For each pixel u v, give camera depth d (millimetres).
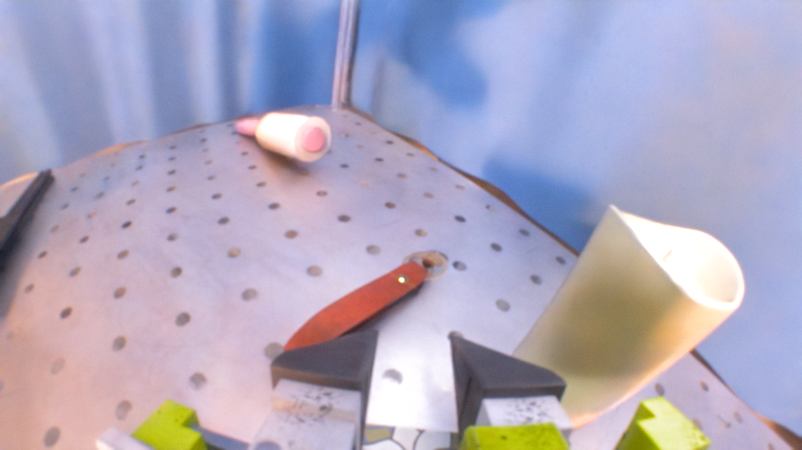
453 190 354
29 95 199
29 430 73
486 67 314
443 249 264
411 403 153
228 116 464
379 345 181
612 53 197
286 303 193
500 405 70
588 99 235
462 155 395
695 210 191
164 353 141
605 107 225
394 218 289
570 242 303
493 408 69
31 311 121
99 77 277
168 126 391
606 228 105
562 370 124
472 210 325
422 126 451
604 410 120
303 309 192
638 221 128
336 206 291
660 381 173
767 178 131
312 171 341
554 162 291
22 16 147
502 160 364
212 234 231
